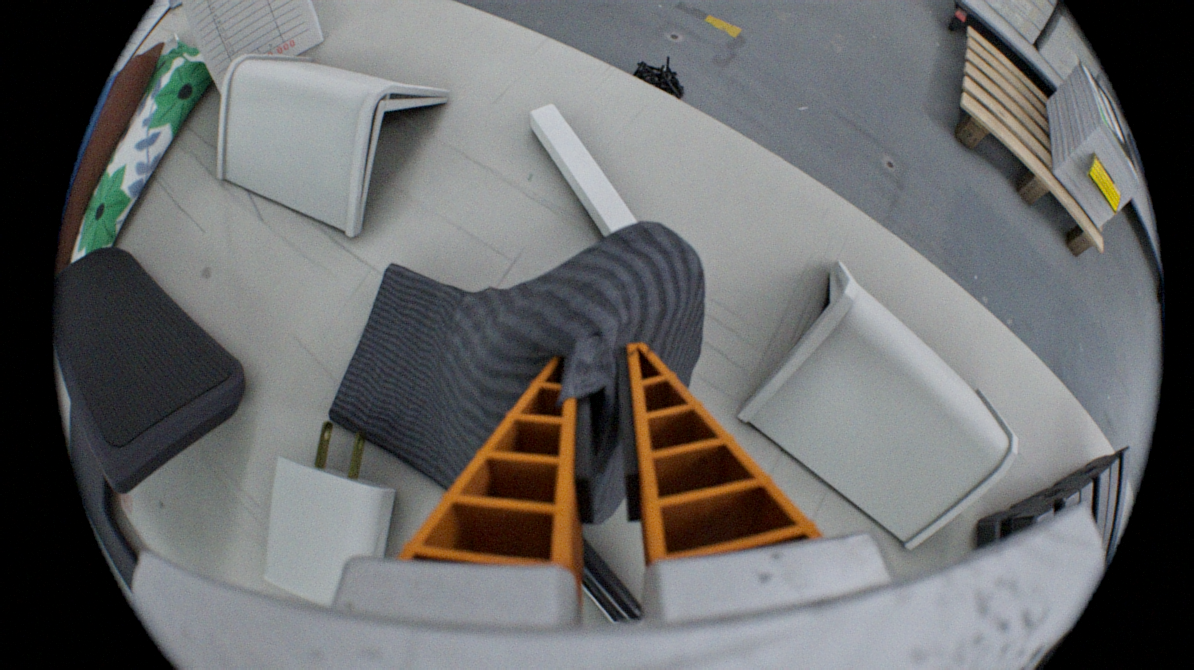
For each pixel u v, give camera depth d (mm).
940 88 1466
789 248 204
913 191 1300
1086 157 1076
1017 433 189
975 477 149
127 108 167
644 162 210
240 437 164
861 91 1398
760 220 207
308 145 174
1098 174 1034
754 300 196
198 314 176
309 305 181
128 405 115
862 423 162
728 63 1370
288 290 182
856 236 209
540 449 80
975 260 1257
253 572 149
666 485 71
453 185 200
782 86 1363
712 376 186
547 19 1372
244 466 161
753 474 63
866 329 151
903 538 170
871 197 1275
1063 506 138
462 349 130
